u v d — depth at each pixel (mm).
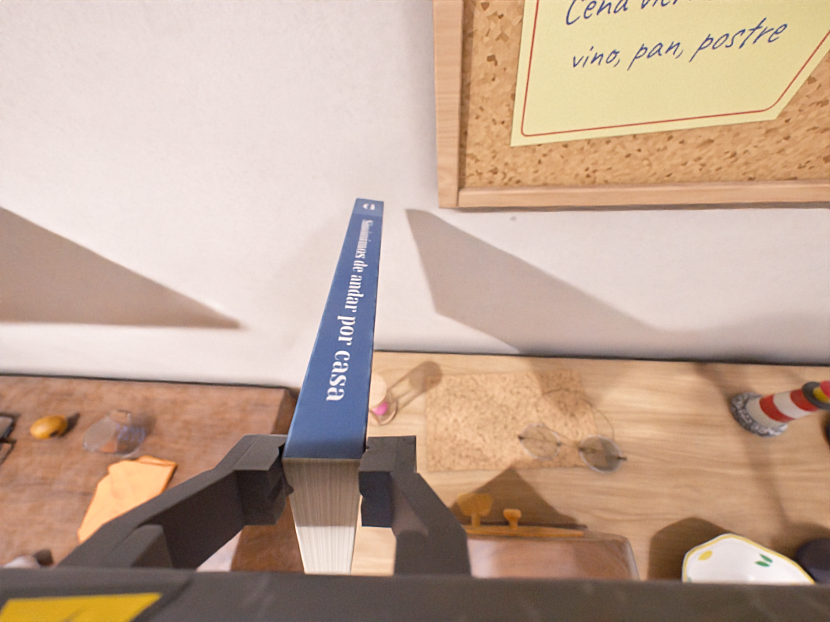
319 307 456
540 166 234
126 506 635
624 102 193
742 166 222
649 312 406
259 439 91
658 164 226
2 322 589
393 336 519
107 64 208
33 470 712
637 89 187
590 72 181
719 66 175
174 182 285
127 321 545
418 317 460
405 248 337
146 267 403
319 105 220
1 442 754
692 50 170
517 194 249
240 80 210
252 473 80
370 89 209
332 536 123
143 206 313
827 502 378
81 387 816
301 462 86
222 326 534
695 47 168
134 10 183
